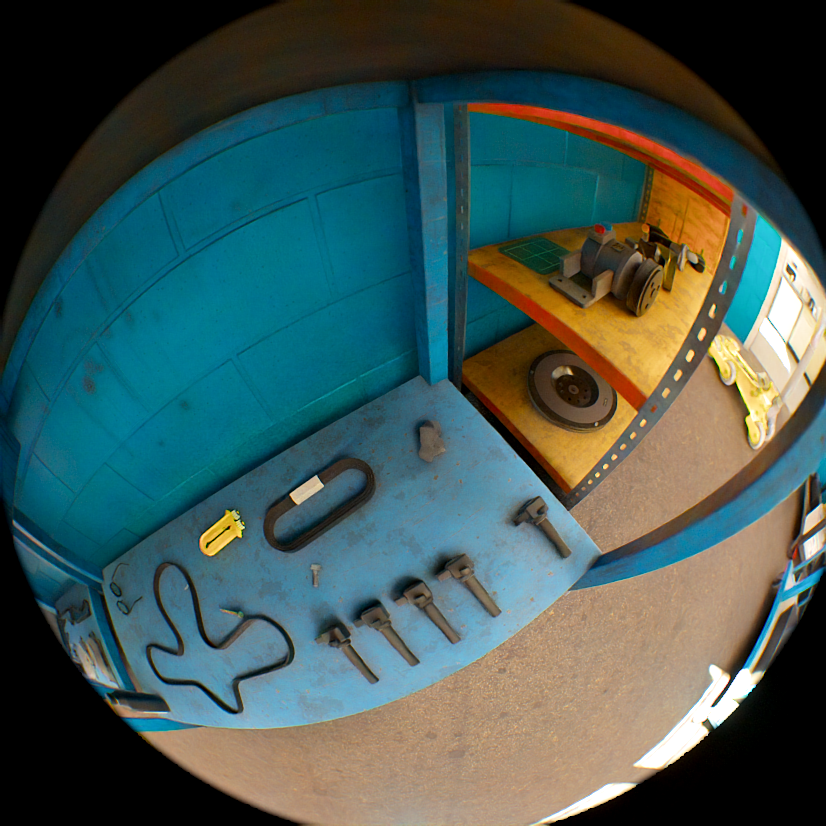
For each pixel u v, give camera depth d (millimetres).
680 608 471
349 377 720
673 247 601
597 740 238
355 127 307
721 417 838
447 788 201
